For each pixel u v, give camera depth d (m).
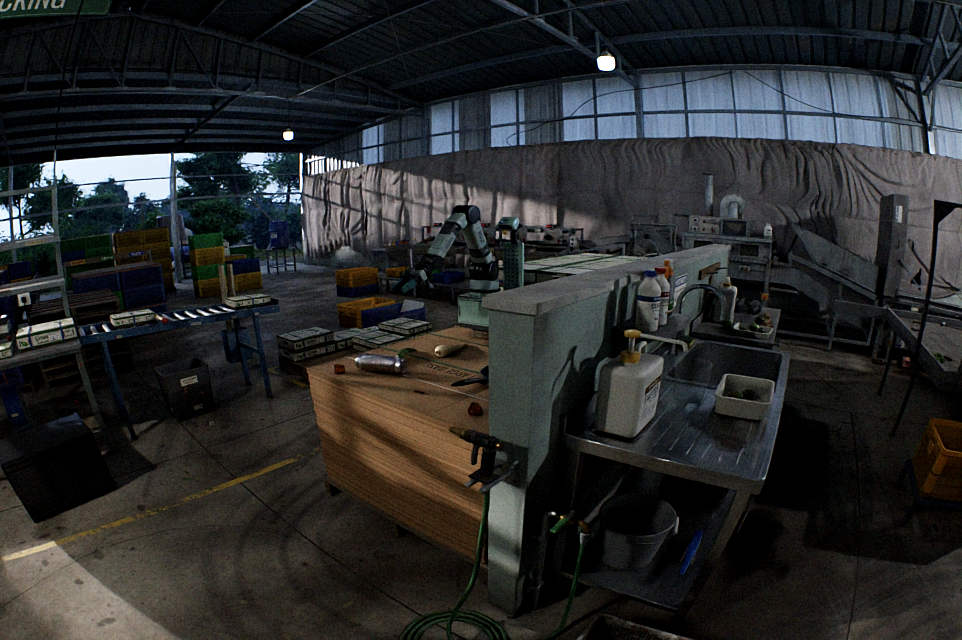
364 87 7.505
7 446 1.382
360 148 10.146
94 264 7.220
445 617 1.278
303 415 2.967
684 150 5.915
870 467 1.876
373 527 1.813
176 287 9.020
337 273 7.365
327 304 6.788
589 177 6.852
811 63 4.366
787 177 4.970
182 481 2.010
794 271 4.154
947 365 1.705
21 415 1.793
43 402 2.707
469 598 1.381
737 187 5.507
